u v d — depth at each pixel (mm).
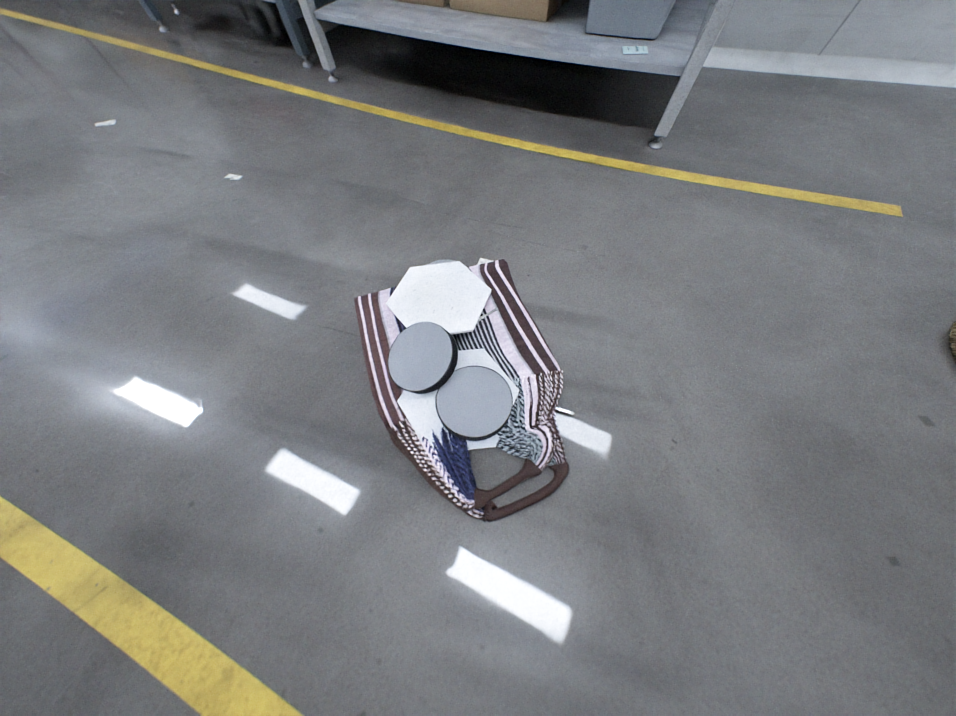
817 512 490
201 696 401
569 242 811
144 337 675
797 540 471
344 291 736
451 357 534
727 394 587
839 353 628
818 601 437
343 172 990
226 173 986
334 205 906
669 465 524
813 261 754
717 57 1302
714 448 538
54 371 637
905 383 595
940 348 630
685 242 800
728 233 812
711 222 835
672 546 467
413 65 1396
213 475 529
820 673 404
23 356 655
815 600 438
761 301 697
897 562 459
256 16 1697
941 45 1110
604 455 533
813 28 1173
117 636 432
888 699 394
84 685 411
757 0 1171
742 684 398
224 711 394
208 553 474
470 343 641
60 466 544
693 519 484
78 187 945
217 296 732
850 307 684
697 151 1007
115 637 432
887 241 780
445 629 423
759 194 888
